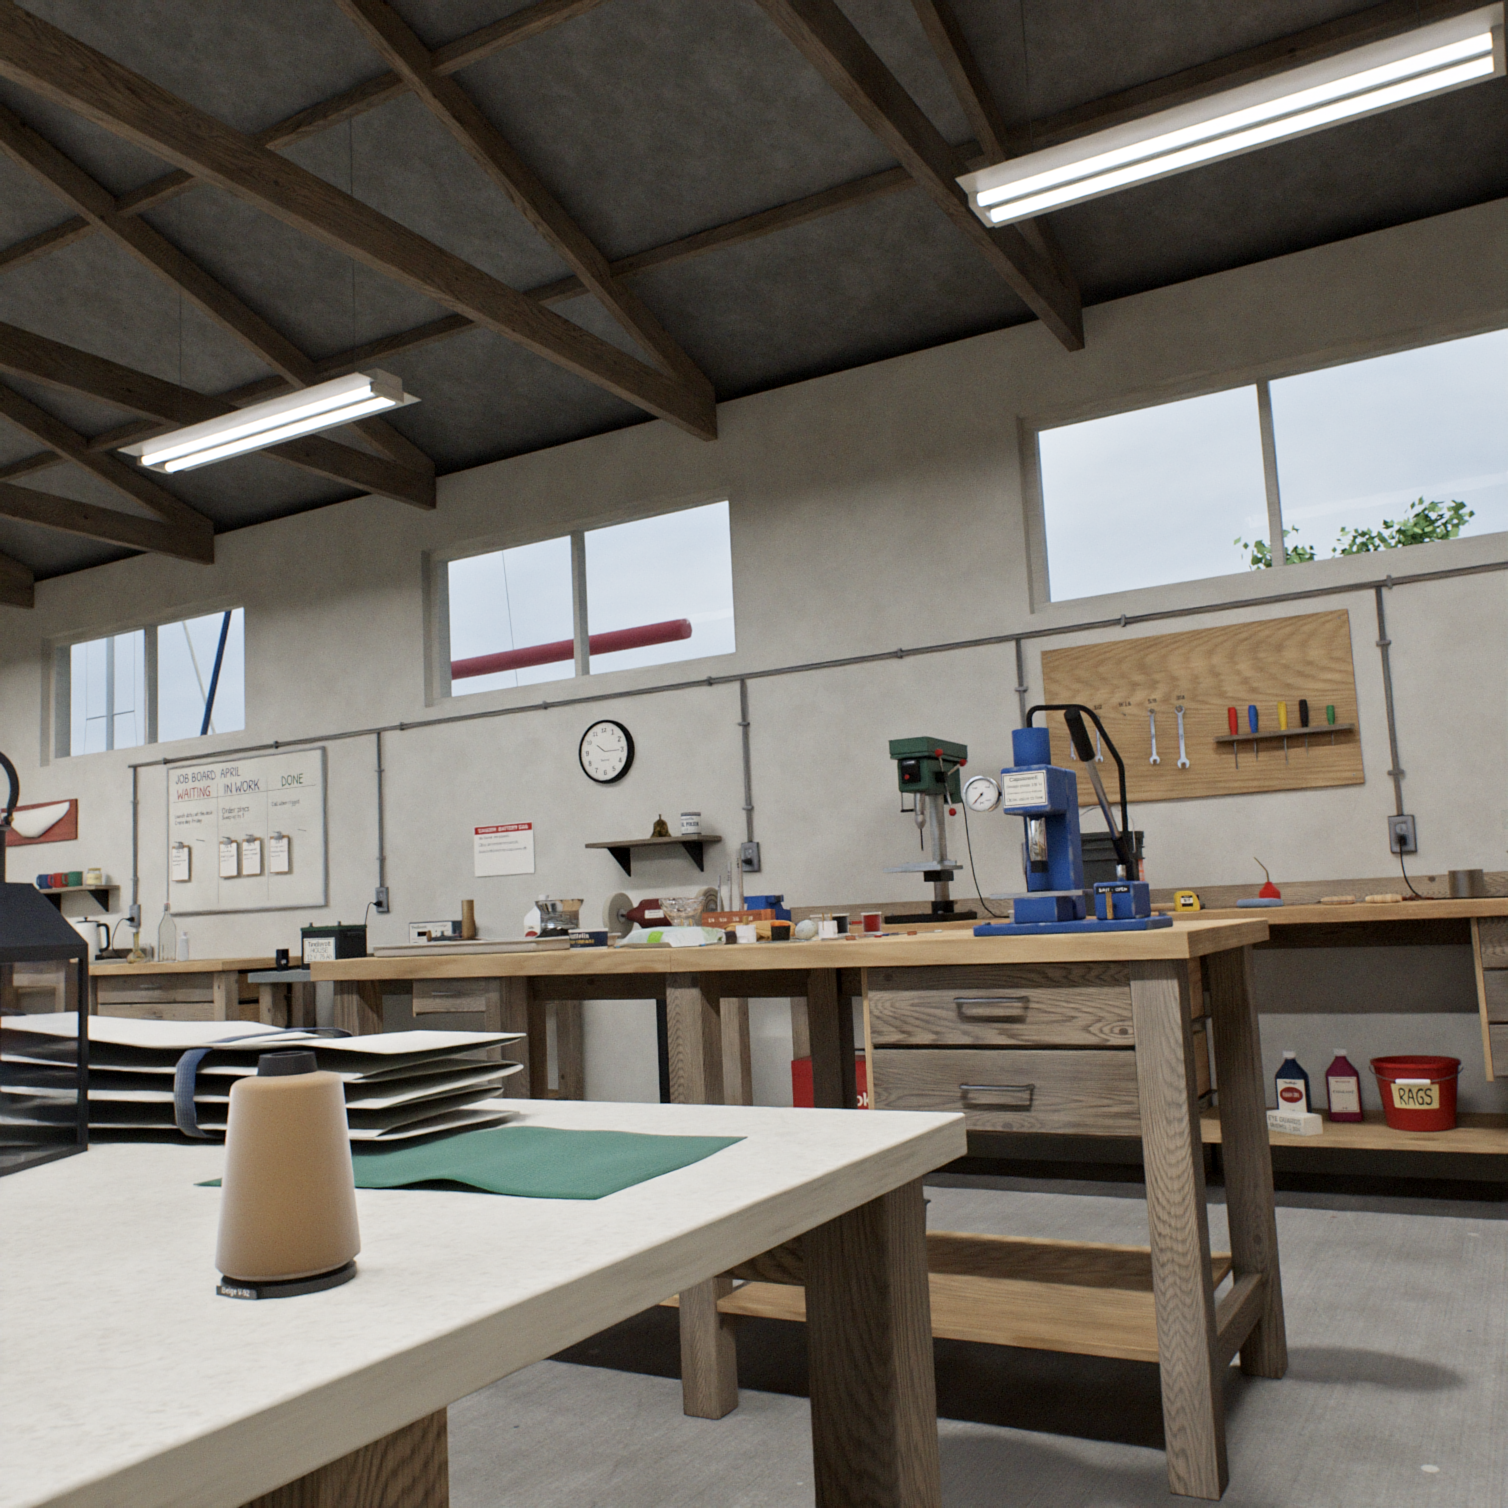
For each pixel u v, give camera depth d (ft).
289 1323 2.115
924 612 17.998
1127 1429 8.151
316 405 15.363
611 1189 3.019
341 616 23.328
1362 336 15.631
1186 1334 7.258
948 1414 8.530
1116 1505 7.142
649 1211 2.797
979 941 7.838
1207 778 16.004
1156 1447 7.865
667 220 16.984
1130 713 16.501
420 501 22.094
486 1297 2.208
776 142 15.679
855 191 16.036
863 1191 3.299
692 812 19.035
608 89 15.256
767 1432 8.379
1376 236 15.559
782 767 18.890
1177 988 7.406
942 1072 8.074
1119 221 16.195
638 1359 9.889
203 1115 4.135
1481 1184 14.213
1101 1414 8.407
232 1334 2.071
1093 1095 7.627
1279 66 13.873
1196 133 10.677
